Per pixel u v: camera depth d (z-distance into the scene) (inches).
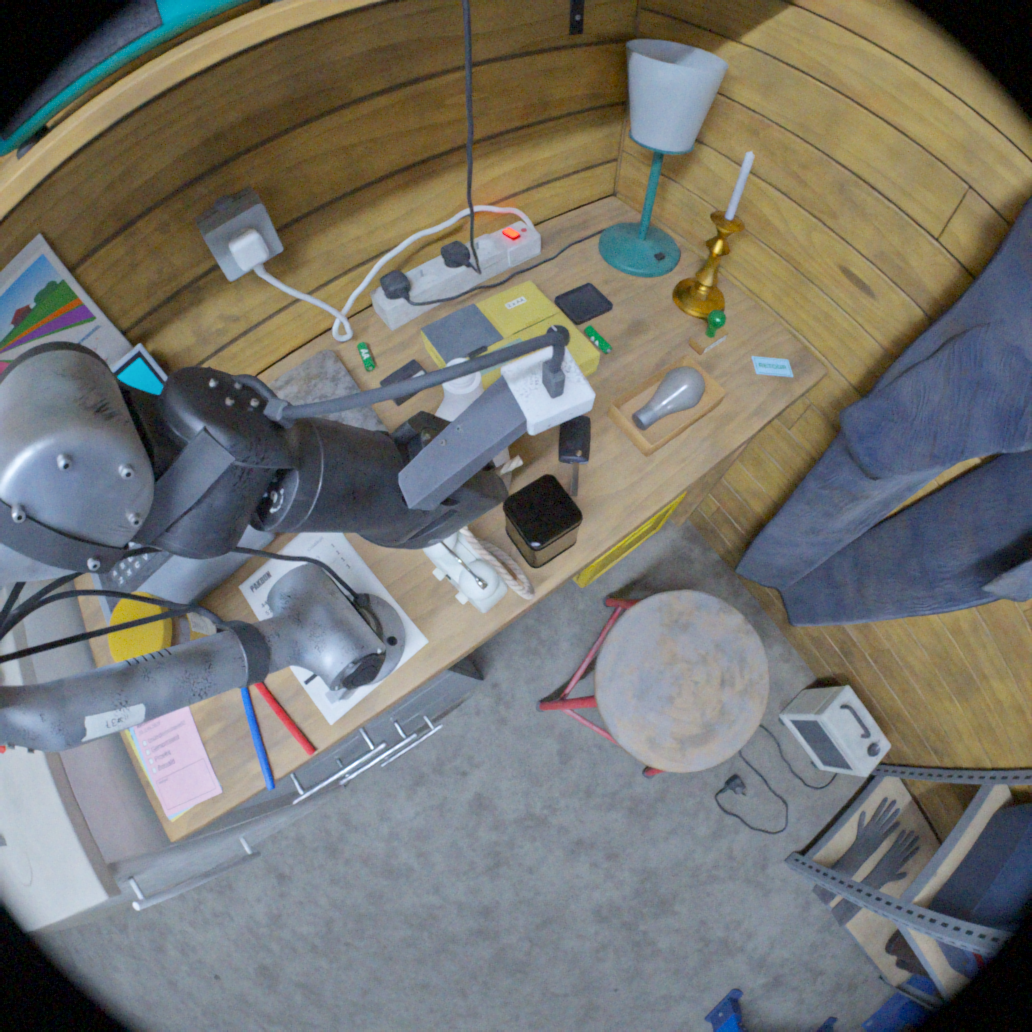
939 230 14.75
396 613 20.76
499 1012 34.72
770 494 38.68
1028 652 19.95
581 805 43.64
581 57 20.04
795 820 41.68
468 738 46.28
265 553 15.44
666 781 44.21
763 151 20.20
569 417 9.55
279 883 39.97
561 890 40.37
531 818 43.26
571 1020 34.11
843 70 12.81
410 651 20.53
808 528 31.96
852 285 21.28
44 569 4.83
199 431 6.40
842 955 34.10
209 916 37.45
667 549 53.04
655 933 38.06
